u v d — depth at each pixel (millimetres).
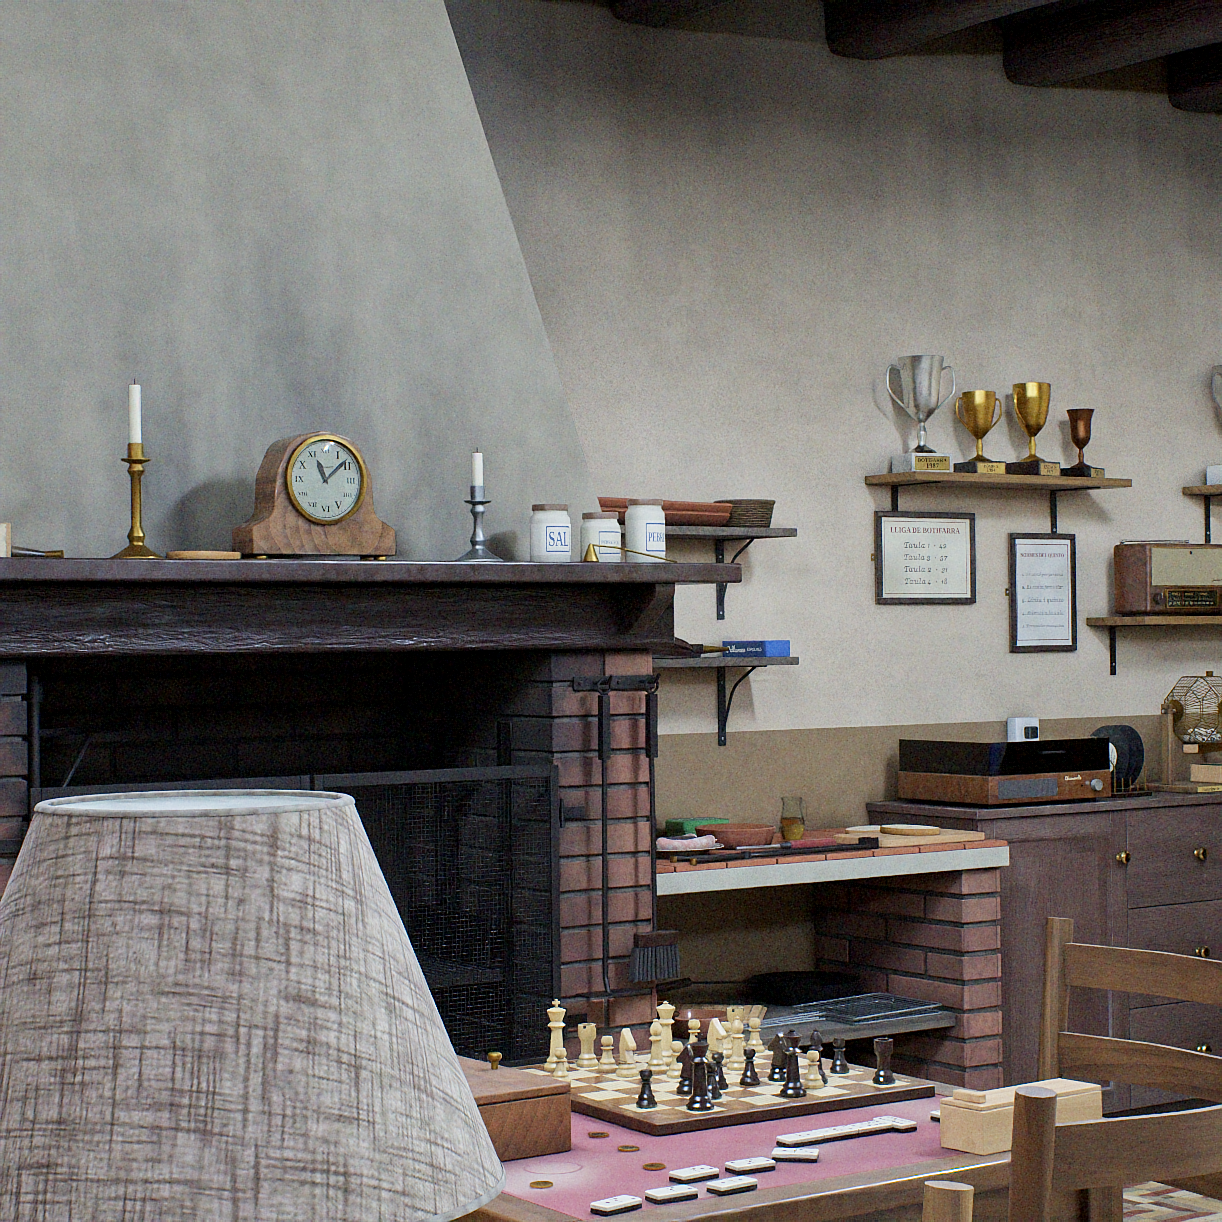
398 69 5066
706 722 6026
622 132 5914
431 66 5114
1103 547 6808
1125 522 6858
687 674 5996
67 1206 1062
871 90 6360
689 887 5278
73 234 4594
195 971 1098
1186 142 7024
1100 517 6803
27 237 4541
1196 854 6403
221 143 4804
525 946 5028
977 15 5907
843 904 6105
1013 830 6045
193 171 4759
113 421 4575
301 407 4804
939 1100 2909
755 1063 3089
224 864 1119
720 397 6067
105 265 4620
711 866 5314
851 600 6293
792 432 6193
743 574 6098
